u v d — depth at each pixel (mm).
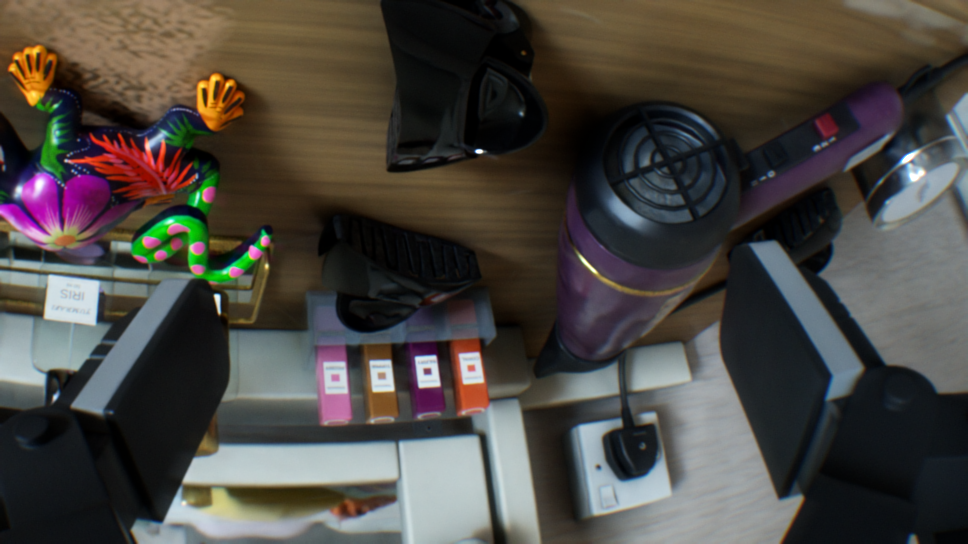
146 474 83
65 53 243
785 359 73
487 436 465
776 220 406
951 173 291
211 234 353
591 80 278
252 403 436
